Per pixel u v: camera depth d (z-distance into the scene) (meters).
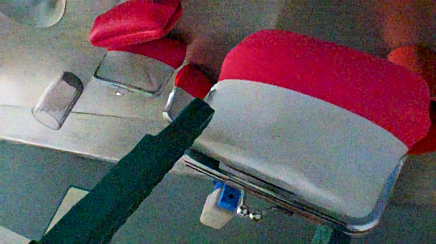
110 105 0.765
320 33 0.453
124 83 0.506
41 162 0.803
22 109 0.920
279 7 0.443
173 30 0.534
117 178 0.130
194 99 0.171
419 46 0.406
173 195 0.654
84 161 0.766
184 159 0.180
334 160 0.163
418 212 0.506
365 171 0.159
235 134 0.180
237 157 0.172
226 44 0.523
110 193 0.125
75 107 0.826
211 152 0.178
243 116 0.185
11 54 0.738
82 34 0.608
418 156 0.541
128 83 0.506
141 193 0.131
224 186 0.357
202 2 0.476
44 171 0.782
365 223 0.144
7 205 0.751
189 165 0.181
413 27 0.394
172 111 0.537
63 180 0.750
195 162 0.177
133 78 0.505
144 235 0.618
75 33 0.612
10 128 0.886
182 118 0.160
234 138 0.178
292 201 0.156
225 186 0.356
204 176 0.644
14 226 0.708
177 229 0.609
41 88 0.811
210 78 0.593
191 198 0.640
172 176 0.680
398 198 0.511
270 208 0.161
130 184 0.130
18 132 0.865
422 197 0.499
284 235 0.551
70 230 0.111
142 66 0.514
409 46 0.410
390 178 0.156
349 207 0.150
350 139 0.167
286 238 0.547
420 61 0.384
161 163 0.142
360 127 0.169
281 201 0.158
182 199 0.643
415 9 0.375
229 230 0.583
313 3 0.421
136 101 0.719
